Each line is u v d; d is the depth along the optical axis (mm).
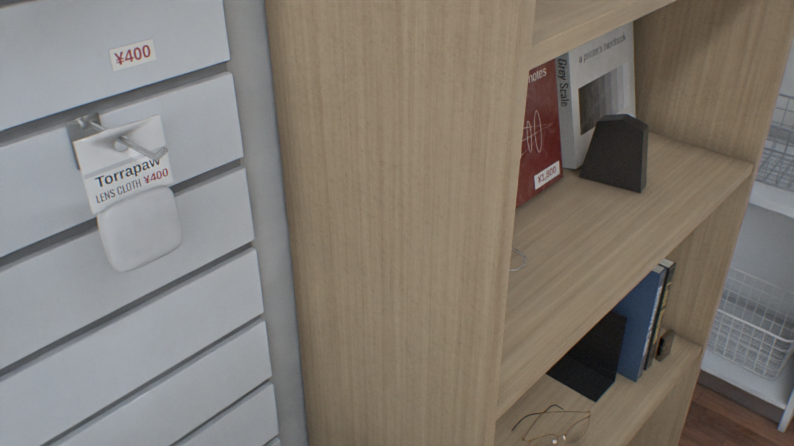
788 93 1870
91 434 704
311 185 770
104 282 655
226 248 750
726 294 2208
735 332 2065
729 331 1925
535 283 918
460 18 544
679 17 1191
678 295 1401
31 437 653
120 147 619
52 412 661
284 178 801
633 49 1245
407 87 611
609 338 1293
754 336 2049
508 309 873
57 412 665
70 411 676
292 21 684
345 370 874
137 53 600
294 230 830
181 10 617
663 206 1081
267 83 746
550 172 1118
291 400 970
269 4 698
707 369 1948
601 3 636
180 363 772
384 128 652
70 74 564
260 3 705
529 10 512
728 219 1269
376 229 720
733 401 1956
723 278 1321
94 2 558
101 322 678
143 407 743
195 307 747
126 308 694
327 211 768
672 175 1164
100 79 584
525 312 869
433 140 614
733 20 1134
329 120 704
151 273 690
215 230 731
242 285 787
